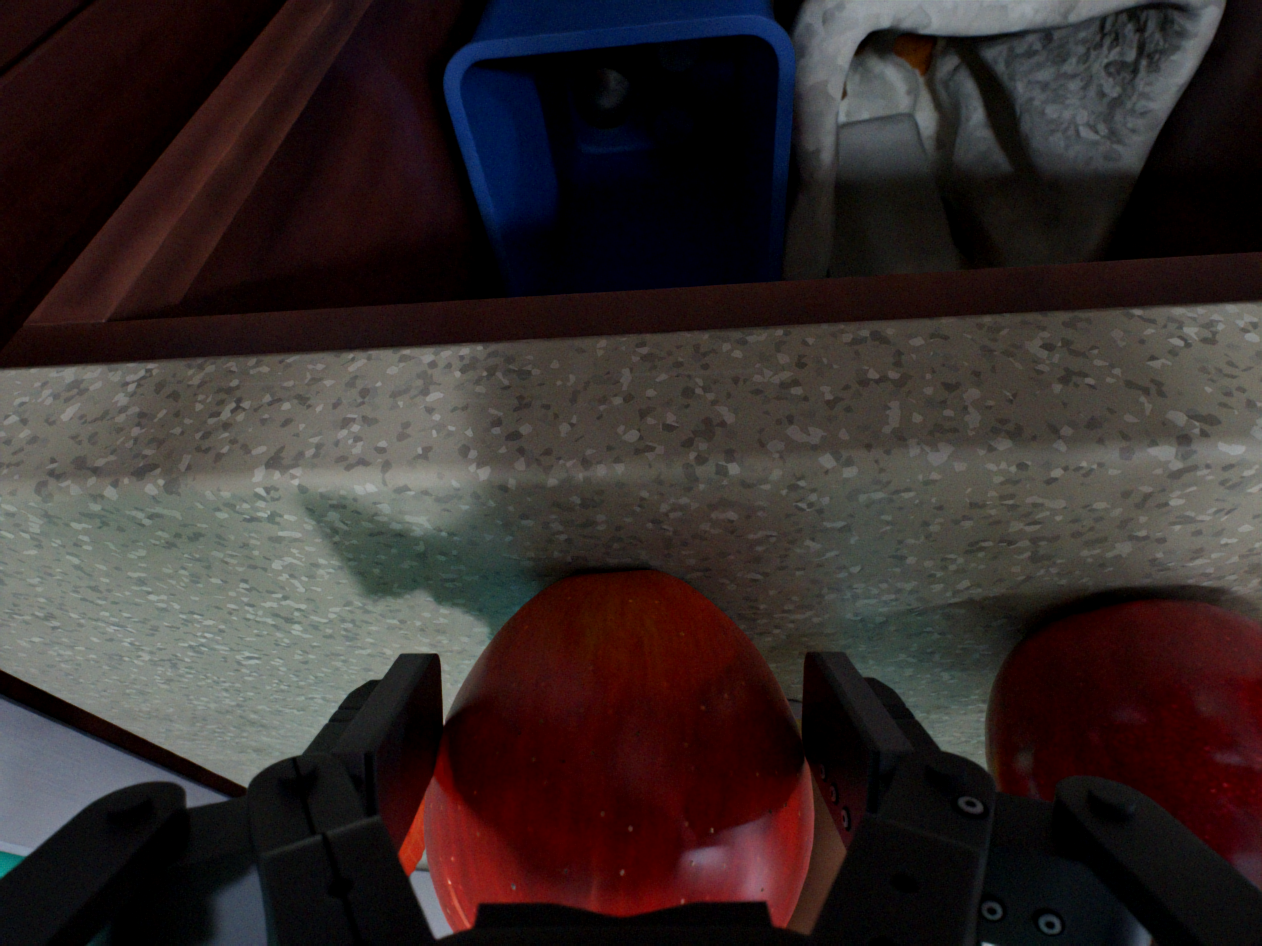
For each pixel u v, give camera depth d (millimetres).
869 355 146
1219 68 492
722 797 118
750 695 133
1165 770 132
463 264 620
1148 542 146
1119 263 198
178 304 265
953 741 252
